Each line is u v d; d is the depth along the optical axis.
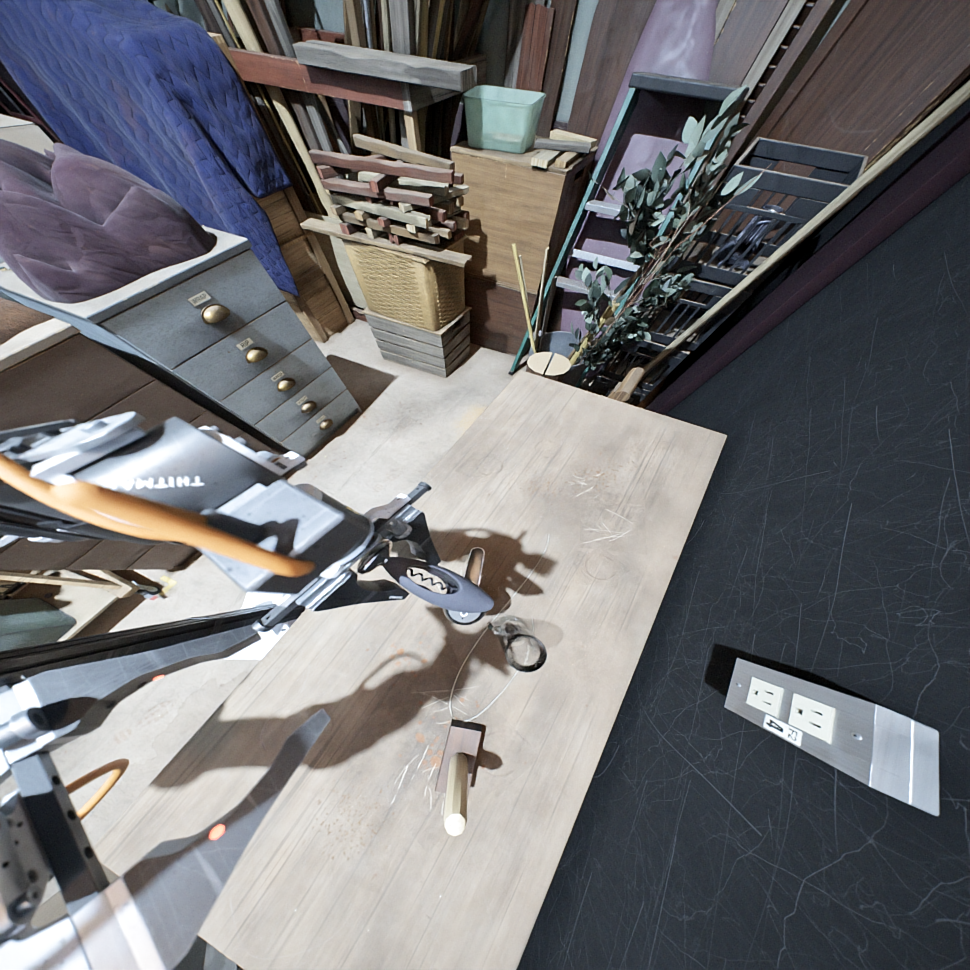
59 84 1.013
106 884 0.106
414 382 1.831
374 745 0.422
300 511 0.096
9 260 0.616
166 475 0.106
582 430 0.676
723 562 0.475
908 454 0.330
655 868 0.298
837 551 0.332
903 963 0.166
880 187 0.832
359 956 0.339
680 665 0.424
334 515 0.094
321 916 0.352
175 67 0.907
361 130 1.280
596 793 0.415
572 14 0.965
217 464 0.115
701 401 1.042
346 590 0.204
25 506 0.126
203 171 1.072
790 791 0.247
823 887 0.204
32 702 0.126
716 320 1.147
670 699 0.404
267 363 1.068
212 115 0.999
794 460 0.476
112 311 0.688
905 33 0.729
